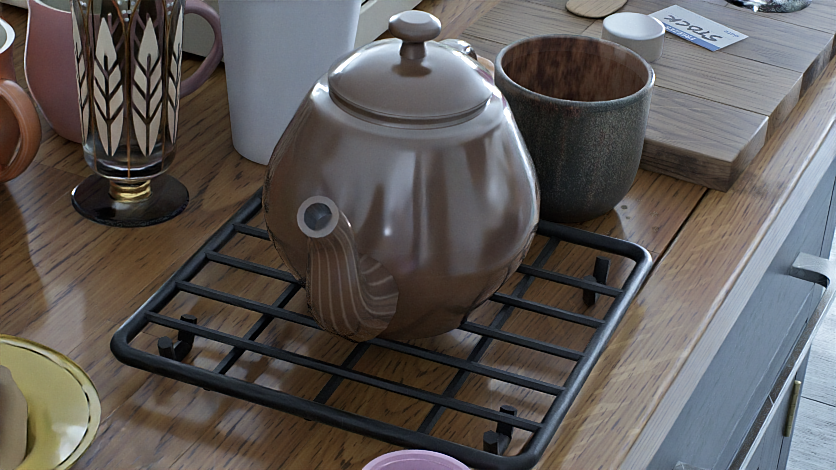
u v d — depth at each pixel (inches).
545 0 48.66
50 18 40.33
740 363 48.53
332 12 39.89
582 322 36.05
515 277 38.60
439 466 30.49
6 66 38.68
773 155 43.87
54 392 32.61
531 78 41.34
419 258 33.00
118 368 35.00
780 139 44.59
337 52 40.67
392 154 32.73
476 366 34.44
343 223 30.33
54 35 40.51
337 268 31.05
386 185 32.78
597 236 38.69
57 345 35.50
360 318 32.16
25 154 38.18
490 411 33.28
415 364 35.73
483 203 33.25
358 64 33.65
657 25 45.89
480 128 33.31
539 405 34.85
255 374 35.12
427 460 30.51
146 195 39.98
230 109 41.99
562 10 48.22
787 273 51.67
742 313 46.79
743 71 45.80
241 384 33.50
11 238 38.64
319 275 31.20
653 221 40.90
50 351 33.41
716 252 39.95
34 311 36.42
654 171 42.76
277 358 34.51
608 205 40.15
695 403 44.21
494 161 33.42
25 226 39.07
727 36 47.44
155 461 32.72
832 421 96.69
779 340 53.62
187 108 44.01
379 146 32.76
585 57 41.28
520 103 38.89
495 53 45.76
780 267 50.29
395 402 34.65
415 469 30.60
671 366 36.21
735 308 39.96
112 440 33.14
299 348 35.93
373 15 46.71
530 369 35.83
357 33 46.10
